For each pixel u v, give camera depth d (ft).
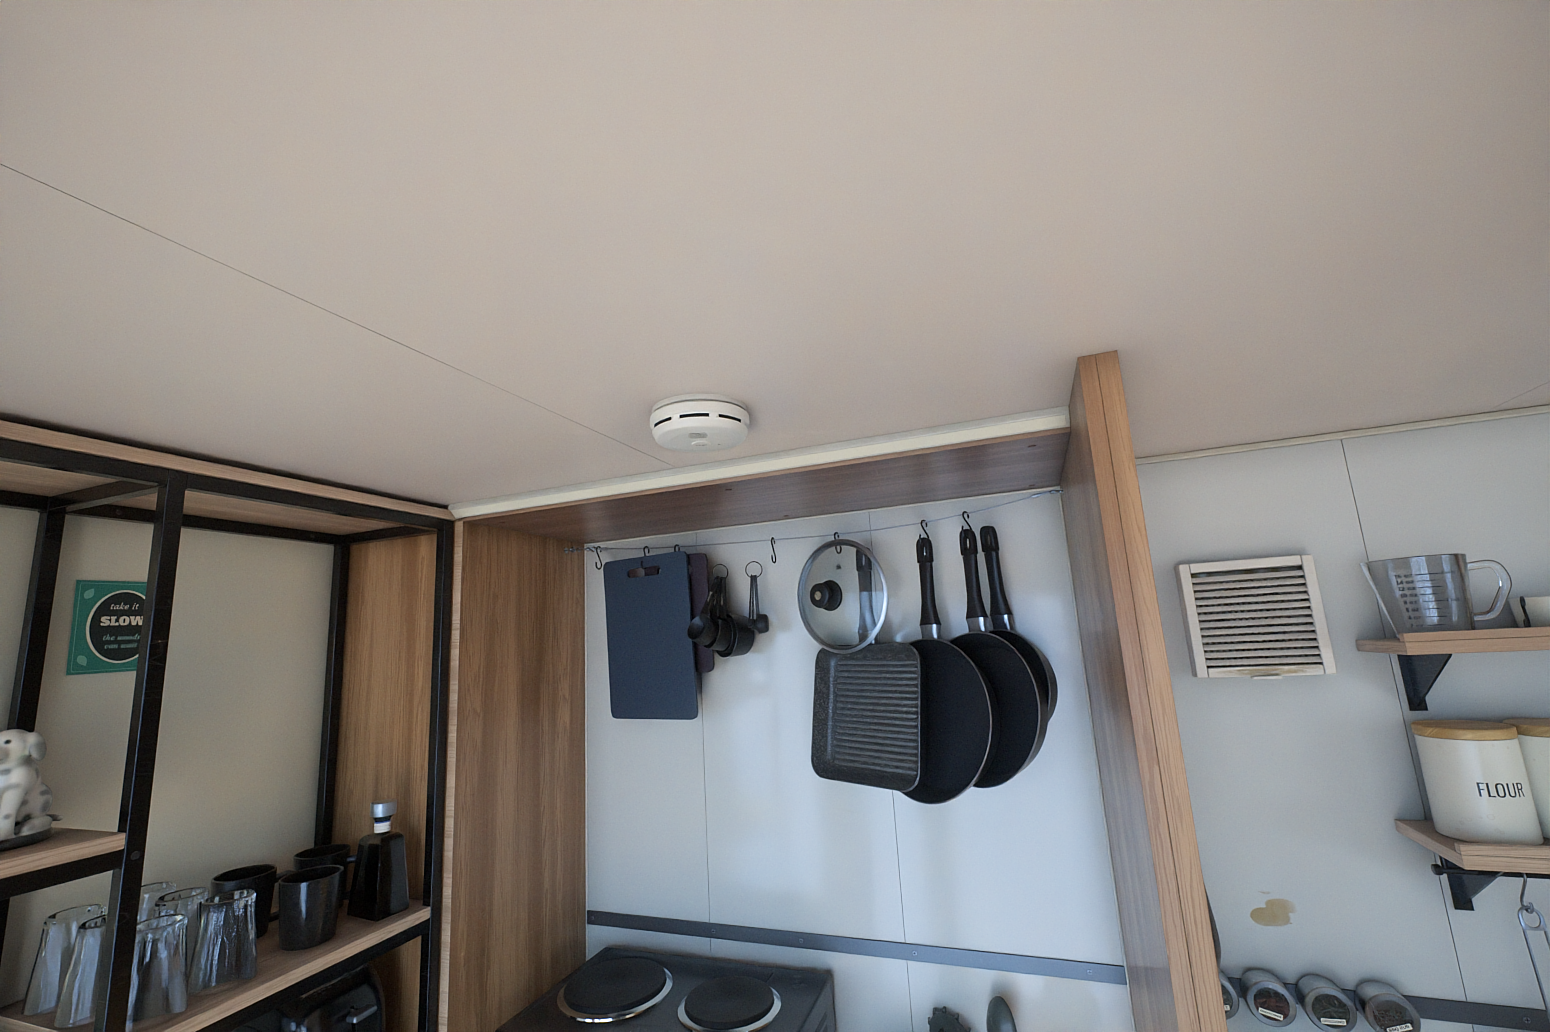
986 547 4.020
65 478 2.897
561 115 1.207
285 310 1.814
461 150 1.277
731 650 4.462
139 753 2.631
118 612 3.403
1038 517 4.178
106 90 1.104
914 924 4.074
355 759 4.241
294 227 1.474
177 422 2.579
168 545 2.802
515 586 4.590
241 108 1.154
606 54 1.089
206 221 1.438
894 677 4.078
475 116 1.199
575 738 4.989
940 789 3.827
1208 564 3.695
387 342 2.028
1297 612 3.525
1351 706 3.482
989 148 1.351
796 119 1.247
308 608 4.312
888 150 1.340
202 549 3.793
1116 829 3.247
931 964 4.006
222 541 3.893
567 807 4.818
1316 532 3.651
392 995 3.857
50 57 1.040
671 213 1.498
